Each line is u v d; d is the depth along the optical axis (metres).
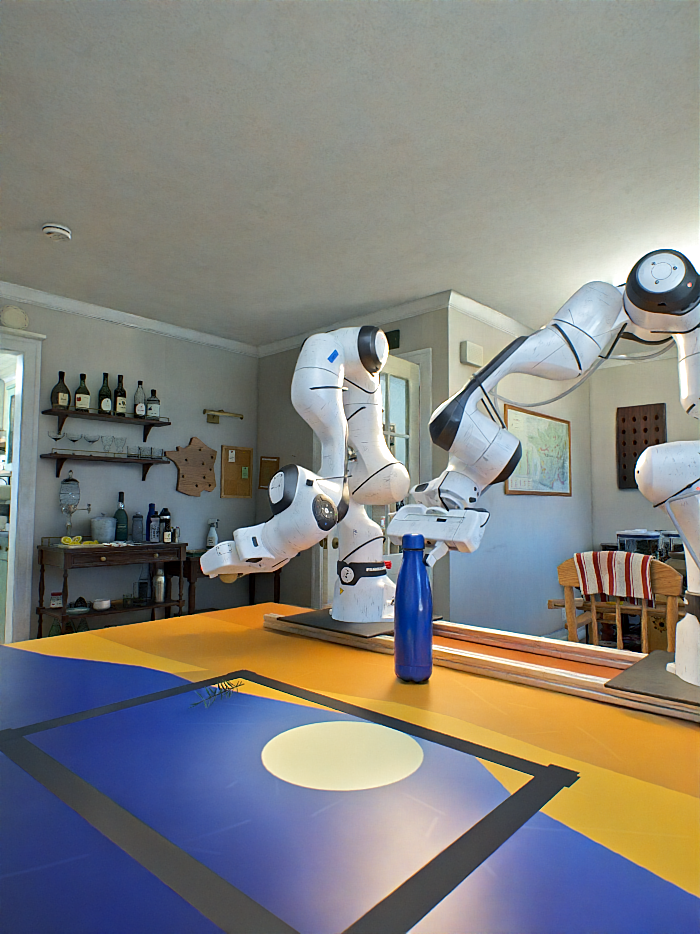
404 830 0.562
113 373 4.005
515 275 3.327
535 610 4.346
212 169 2.290
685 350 0.978
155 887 0.476
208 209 2.601
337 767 0.696
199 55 1.709
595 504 5.223
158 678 1.047
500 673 1.054
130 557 3.620
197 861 0.511
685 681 0.925
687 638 0.941
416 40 1.649
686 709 0.860
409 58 1.716
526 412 4.313
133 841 0.541
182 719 0.848
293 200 2.520
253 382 4.887
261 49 1.685
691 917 0.445
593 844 0.540
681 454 0.928
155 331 4.232
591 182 2.367
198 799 0.619
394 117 1.977
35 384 3.617
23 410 3.564
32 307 3.639
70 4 1.537
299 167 2.274
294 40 1.652
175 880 0.485
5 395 6.163
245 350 4.808
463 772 0.685
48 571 3.648
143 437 4.142
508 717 0.863
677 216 2.641
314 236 2.858
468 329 3.802
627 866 0.508
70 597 3.739
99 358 3.937
